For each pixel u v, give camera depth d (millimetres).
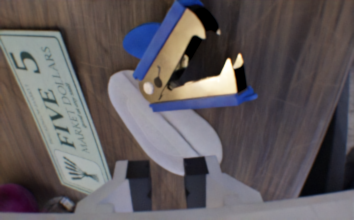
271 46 134
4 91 251
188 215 95
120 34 165
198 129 179
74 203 320
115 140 221
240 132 170
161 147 201
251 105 157
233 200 112
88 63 188
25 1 179
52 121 242
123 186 128
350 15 112
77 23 173
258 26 132
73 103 216
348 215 89
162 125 187
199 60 154
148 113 186
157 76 151
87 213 99
